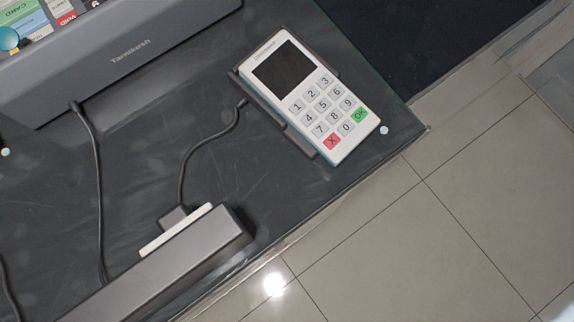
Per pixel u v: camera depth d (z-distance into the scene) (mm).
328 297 1459
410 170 1573
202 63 576
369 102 556
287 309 1451
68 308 494
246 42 583
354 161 535
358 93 560
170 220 431
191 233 398
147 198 528
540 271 1467
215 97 562
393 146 539
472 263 1479
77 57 474
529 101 1637
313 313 1446
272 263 1494
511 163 1572
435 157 1585
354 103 498
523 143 1592
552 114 1621
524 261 1477
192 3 511
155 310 457
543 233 1501
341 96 503
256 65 509
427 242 1502
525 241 1495
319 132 488
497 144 1593
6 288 487
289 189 527
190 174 535
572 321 1421
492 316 1431
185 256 392
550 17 864
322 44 580
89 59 486
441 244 1499
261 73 506
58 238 516
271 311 1451
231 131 549
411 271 1476
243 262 504
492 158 1579
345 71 569
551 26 1060
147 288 385
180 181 516
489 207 1530
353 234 1515
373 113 501
